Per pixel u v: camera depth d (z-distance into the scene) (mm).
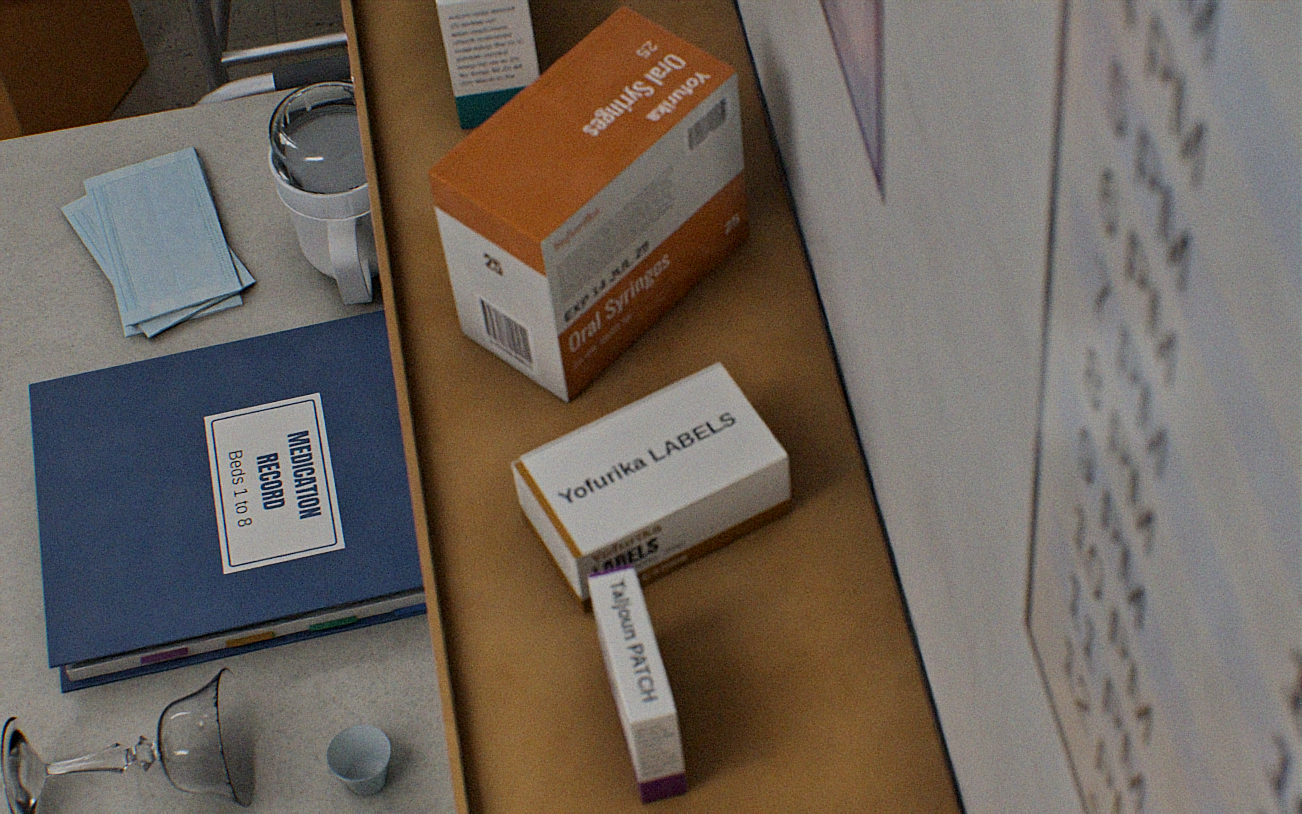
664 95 1311
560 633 1270
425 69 1521
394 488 1911
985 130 844
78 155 2201
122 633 1849
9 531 1959
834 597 1271
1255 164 545
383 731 1825
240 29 3592
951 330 986
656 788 1199
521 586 1289
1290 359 546
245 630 1866
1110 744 819
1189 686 695
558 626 1273
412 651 1865
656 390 1360
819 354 1366
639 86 1317
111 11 3430
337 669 1860
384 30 1544
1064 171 731
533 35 1464
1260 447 582
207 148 2194
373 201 1442
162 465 1940
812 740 1222
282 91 2230
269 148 2020
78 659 1838
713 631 1264
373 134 1492
